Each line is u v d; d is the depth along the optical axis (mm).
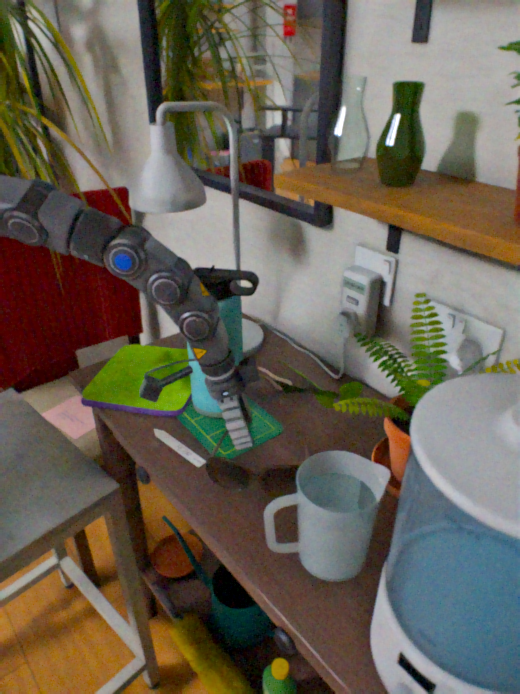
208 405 883
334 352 1060
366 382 1015
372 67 771
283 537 694
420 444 395
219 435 863
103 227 563
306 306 1081
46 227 553
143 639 1149
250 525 711
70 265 1445
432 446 391
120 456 1101
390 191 655
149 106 1243
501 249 511
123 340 1502
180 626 1158
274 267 1121
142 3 1129
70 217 556
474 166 700
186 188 846
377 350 744
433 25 678
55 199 562
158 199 834
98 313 1548
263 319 1221
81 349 1439
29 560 827
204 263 1346
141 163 1432
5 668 1308
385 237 860
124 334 1664
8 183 561
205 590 1258
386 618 495
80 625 1407
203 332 613
